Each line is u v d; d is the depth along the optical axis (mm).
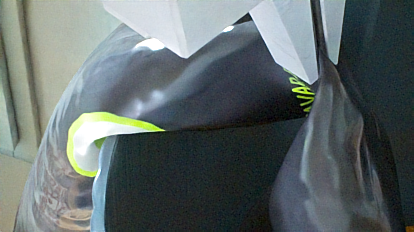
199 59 399
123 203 451
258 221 417
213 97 412
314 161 379
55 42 1583
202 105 412
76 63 1604
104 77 414
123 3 322
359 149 382
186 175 522
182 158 509
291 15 366
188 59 400
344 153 379
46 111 1730
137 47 410
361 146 383
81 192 455
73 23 1534
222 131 524
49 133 448
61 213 468
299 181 383
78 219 472
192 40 309
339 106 378
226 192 565
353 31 514
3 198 1800
